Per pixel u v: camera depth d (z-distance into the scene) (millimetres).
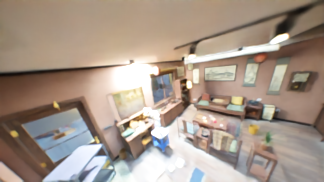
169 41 906
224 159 2093
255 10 527
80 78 1849
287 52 2640
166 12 421
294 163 1962
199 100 4666
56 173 1448
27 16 324
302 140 2422
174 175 1451
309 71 2457
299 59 2547
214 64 4022
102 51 911
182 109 4580
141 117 2996
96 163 1922
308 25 1098
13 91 1325
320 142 2307
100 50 867
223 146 1992
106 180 1993
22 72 1343
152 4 356
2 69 1046
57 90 1640
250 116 3671
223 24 669
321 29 1148
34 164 1551
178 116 4437
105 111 2282
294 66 2642
